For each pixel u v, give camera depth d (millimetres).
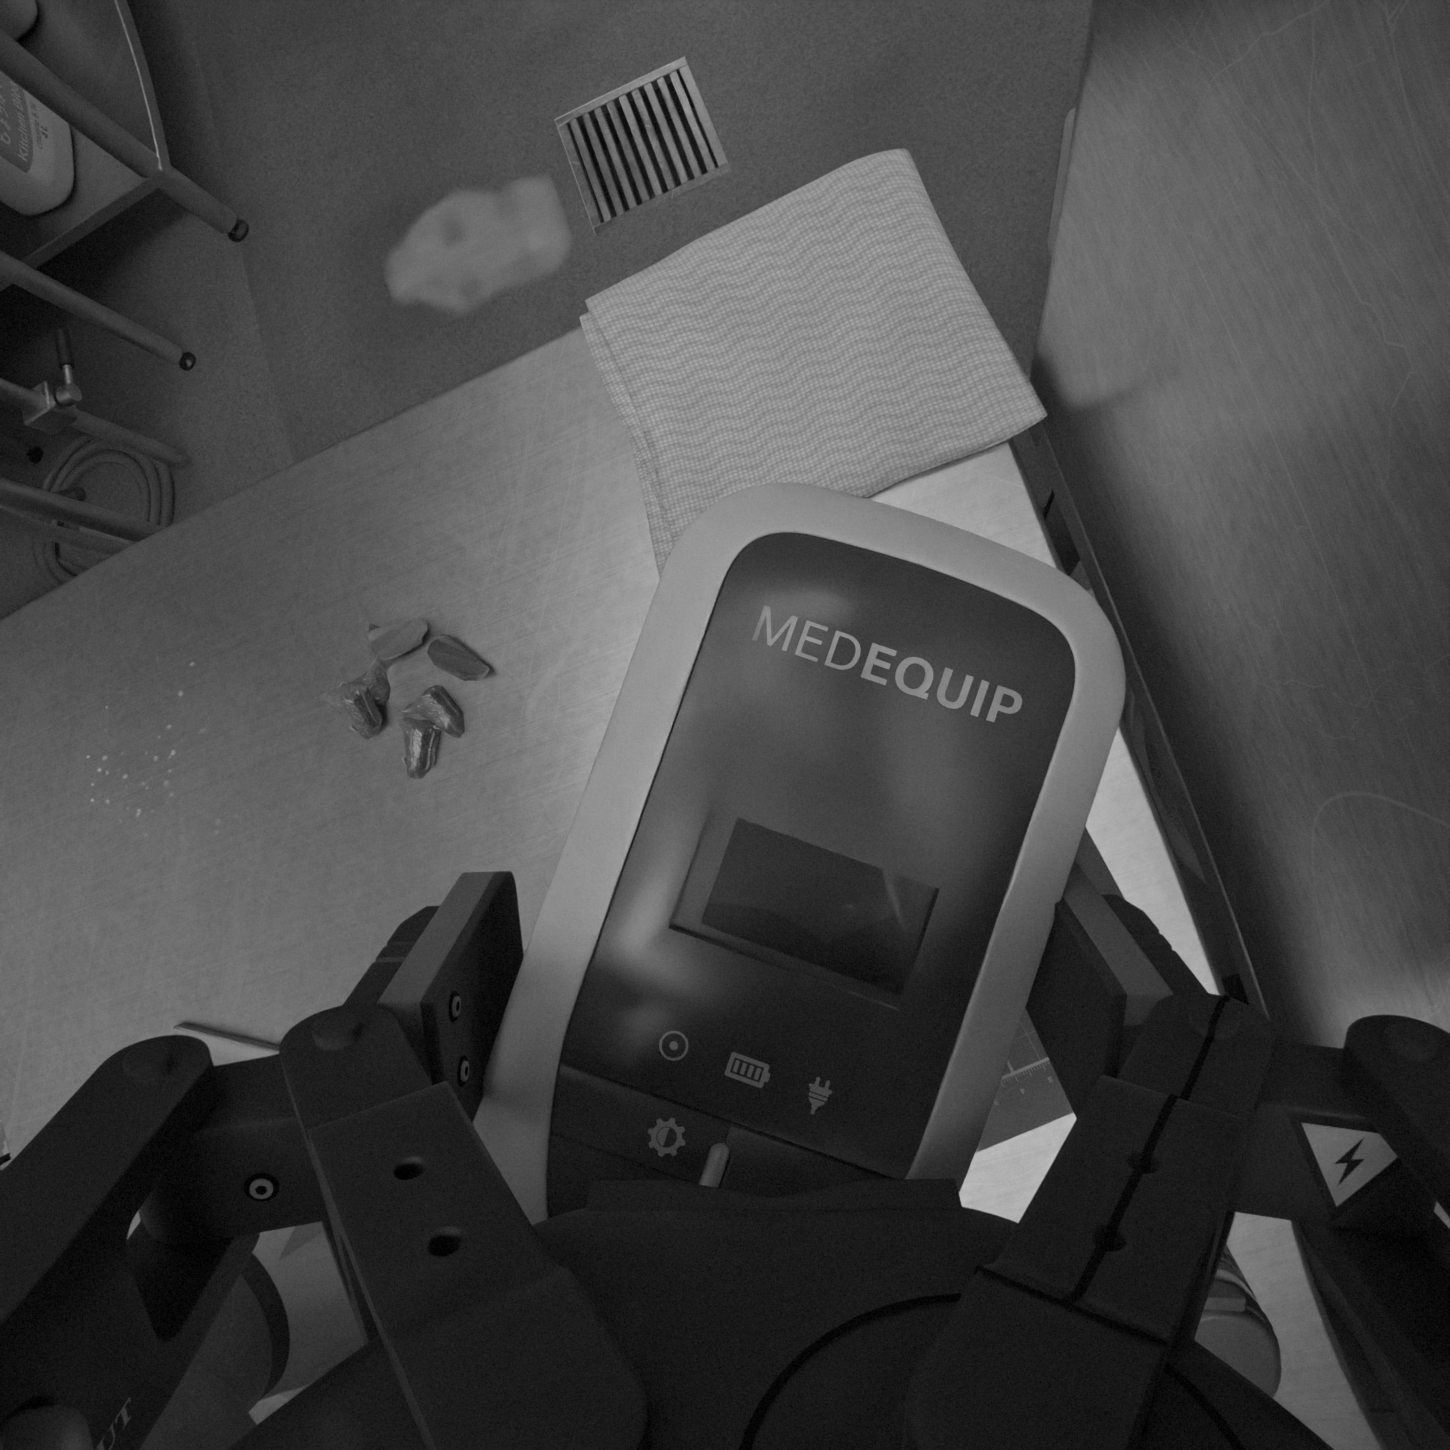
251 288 1434
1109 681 124
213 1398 340
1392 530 180
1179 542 320
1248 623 283
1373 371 165
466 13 1369
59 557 1494
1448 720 183
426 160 1370
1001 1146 415
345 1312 423
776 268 446
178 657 531
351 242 1393
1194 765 406
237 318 1437
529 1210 118
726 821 123
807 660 122
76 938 542
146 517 1445
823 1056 119
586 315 474
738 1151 119
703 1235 75
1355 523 195
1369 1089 86
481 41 1360
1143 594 390
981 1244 73
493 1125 124
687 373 458
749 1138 119
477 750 484
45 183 1247
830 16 1232
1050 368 404
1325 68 146
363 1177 74
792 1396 61
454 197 1354
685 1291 70
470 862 482
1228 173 188
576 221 1306
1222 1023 94
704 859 123
